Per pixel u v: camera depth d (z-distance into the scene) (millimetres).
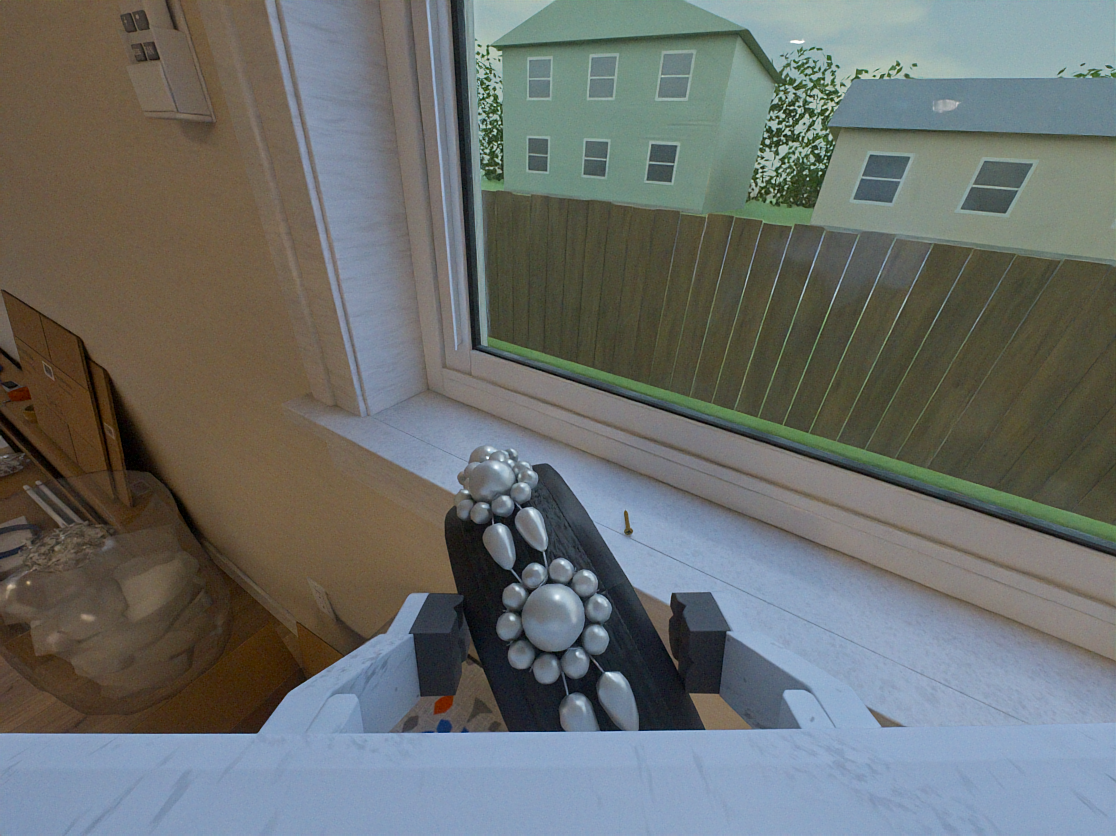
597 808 52
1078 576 284
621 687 86
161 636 1024
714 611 101
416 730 450
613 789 54
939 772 55
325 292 418
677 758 58
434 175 387
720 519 386
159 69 360
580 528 113
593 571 104
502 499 112
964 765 56
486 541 105
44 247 907
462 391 525
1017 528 291
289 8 309
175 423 974
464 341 492
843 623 302
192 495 1232
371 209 413
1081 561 279
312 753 58
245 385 654
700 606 103
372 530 643
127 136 506
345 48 348
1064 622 295
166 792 53
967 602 325
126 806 51
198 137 430
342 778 55
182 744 60
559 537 110
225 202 457
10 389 1718
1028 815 50
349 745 60
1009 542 296
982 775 55
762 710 88
